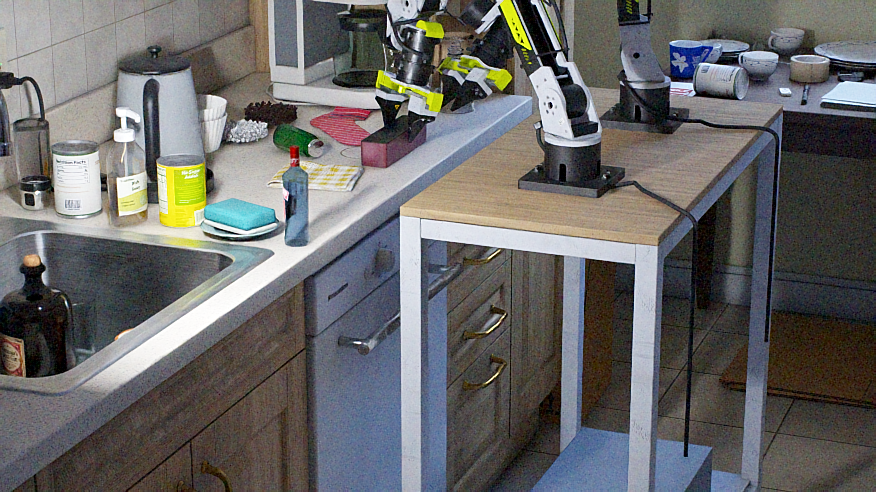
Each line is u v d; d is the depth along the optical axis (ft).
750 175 17.214
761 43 16.356
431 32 11.105
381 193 10.483
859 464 14.253
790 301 17.377
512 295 13.139
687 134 11.407
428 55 11.135
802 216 17.153
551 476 12.115
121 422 8.222
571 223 9.720
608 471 12.188
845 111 14.453
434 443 11.855
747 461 12.816
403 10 11.110
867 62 15.511
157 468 8.527
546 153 10.323
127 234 9.749
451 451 12.300
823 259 17.202
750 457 12.799
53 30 10.891
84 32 11.206
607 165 10.756
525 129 11.516
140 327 8.470
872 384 15.611
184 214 9.859
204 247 9.551
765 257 12.341
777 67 15.876
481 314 12.578
